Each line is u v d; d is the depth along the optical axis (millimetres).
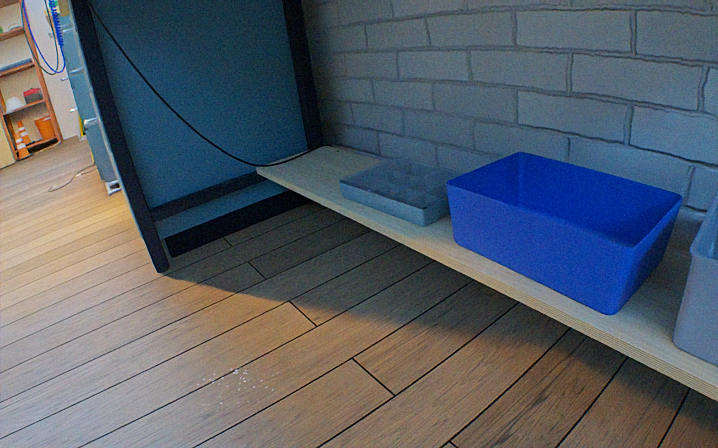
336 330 760
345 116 1232
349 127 1238
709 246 417
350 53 1089
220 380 675
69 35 1435
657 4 454
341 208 796
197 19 928
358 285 881
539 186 643
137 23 848
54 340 820
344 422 572
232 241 1152
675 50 462
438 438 524
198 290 944
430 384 613
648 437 447
